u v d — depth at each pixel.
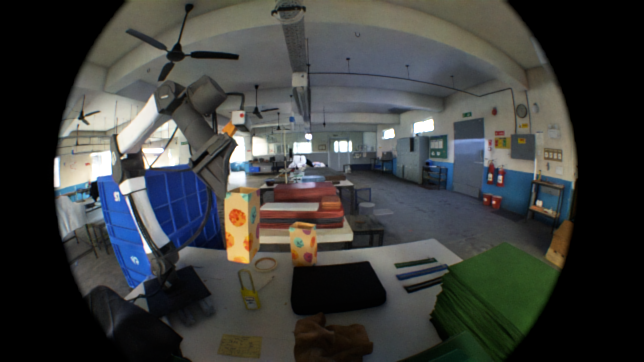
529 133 1.767
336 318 0.365
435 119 5.105
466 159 3.883
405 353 0.233
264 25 1.397
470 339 0.131
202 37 1.372
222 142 0.293
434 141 5.293
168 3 0.863
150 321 0.142
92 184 1.434
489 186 3.090
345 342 0.266
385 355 0.240
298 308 0.372
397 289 0.443
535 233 1.331
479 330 0.152
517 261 0.213
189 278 0.428
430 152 5.586
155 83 2.604
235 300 0.413
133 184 0.301
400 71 3.263
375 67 3.210
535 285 0.120
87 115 1.264
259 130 10.614
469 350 0.113
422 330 0.281
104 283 0.772
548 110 1.146
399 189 5.245
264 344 0.282
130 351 0.067
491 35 1.200
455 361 0.100
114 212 0.454
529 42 0.697
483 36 1.324
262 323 0.344
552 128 1.145
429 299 0.373
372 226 1.478
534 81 1.287
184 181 0.764
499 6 0.565
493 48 1.419
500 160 2.711
